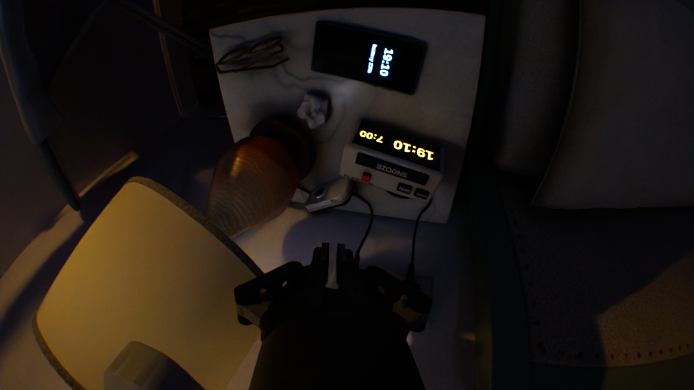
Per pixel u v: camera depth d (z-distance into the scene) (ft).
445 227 1.577
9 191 0.888
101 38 1.872
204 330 0.457
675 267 0.634
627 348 0.470
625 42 0.542
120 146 2.528
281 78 1.204
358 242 1.516
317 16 0.989
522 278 0.936
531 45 1.029
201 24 3.072
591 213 1.184
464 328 1.002
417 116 1.150
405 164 1.064
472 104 1.045
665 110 0.538
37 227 1.241
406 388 0.197
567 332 0.659
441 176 1.052
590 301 0.734
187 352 0.398
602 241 0.989
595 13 0.597
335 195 1.327
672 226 0.877
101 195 1.878
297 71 1.164
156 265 0.441
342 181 1.422
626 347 0.476
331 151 1.385
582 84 0.804
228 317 0.528
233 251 0.593
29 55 0.606
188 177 2.137
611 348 0.512
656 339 0.410
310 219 1.690
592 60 0.707
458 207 1.724
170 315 0.407
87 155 2.003
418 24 0.916
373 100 1.160
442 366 0.859
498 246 1.092
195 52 3.371
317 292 0.441
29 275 0.827
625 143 0.722
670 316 0.444
